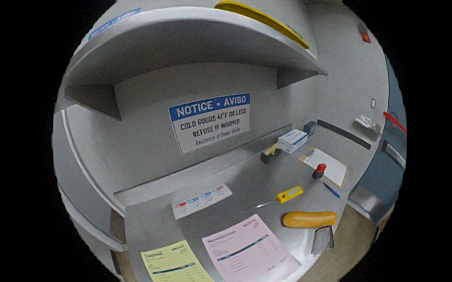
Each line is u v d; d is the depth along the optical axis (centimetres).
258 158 62.2
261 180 48.0
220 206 37.9
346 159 82.3
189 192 43.9
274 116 65.1
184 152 42.2
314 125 96.7
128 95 23.0
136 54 9.6
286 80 49.0
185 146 41.5
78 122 10.4
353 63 39.4
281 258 16.8
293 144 59.2
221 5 7.6
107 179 24.4
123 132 25.9
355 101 57.4
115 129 23.5
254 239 25.1
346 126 76.7
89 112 14.0
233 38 13.5
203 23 7.7
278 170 52.1
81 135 12.7
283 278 9.5
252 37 12.9
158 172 38.8
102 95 12.3
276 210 33.6
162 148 36.7
